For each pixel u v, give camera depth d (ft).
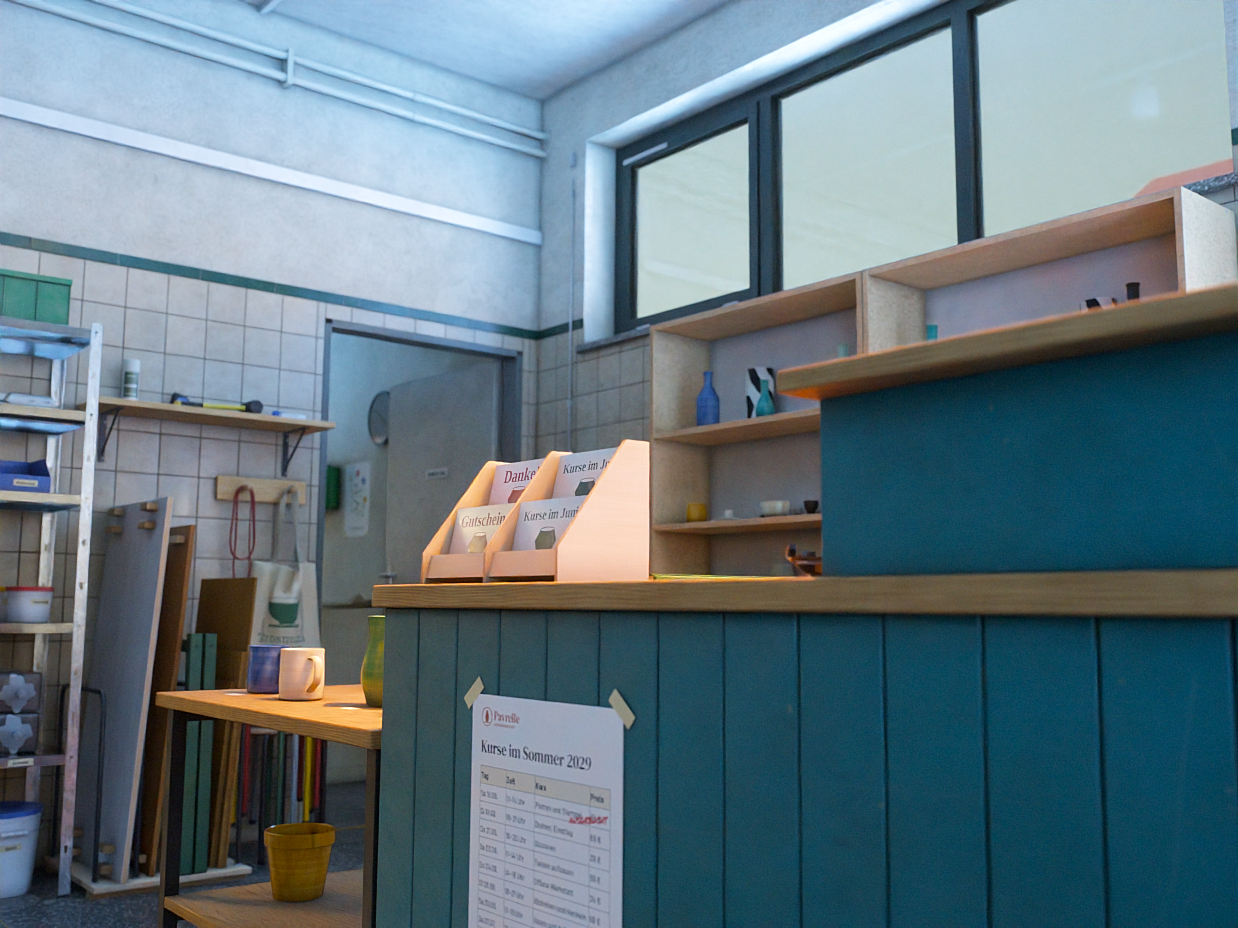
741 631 3.880
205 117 15.304
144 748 12.456
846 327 13.606
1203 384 2.800
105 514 14.100
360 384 22.784
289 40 16.150
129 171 14.626
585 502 5.001
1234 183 10.314
